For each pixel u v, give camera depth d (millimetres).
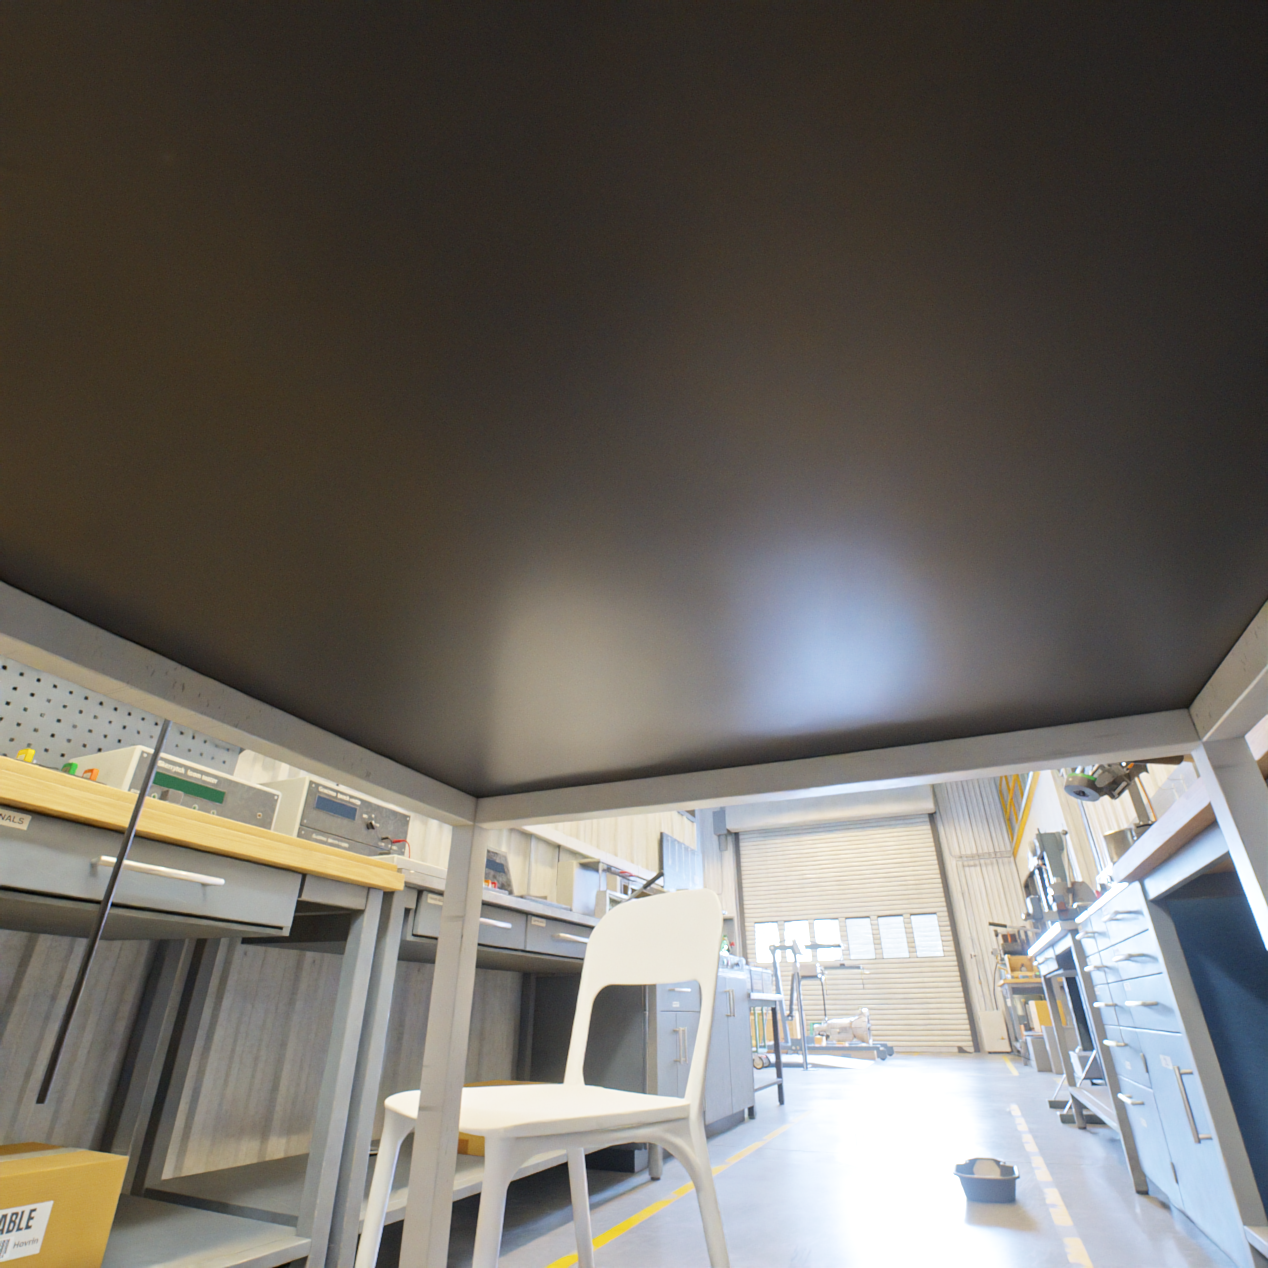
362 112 237
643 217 270
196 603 529
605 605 530
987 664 617
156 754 694
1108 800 4370
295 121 239
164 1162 1614
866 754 815
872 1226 2023
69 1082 1534
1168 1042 1660
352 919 1544
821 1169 2781
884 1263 1717
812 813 12309
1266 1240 1169
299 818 1911
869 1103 4760
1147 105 232
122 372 336
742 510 429
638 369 335
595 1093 1310
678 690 668
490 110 237
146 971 1729
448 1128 817
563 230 275
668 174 256
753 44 220
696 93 232
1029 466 393
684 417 363
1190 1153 1629
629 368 335
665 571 489
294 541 459
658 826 5235
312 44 219
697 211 268
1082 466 392
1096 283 292
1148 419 360
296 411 359
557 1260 1752
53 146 245
